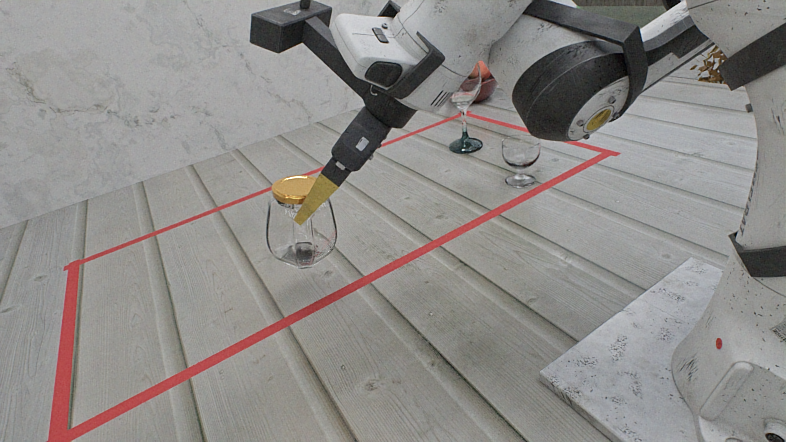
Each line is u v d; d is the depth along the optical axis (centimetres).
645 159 77.0
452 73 37.6
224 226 80.5
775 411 30.2
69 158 98.0
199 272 68.6
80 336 59.6
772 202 26.9
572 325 47.8
